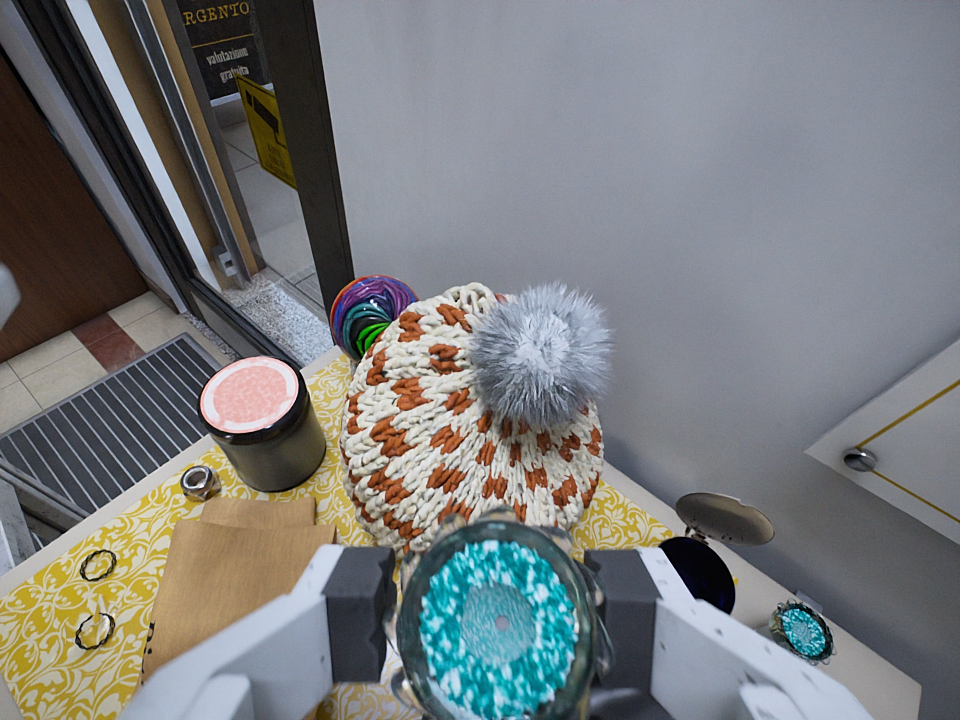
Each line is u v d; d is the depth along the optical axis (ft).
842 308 0.786
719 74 0.710
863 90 0.618
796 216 0.752
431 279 1.535
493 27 0.899
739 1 0.647
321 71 1.402
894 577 1.031
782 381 0.934
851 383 0.848
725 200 0.808
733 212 0.810
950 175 0.611
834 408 0.896
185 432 4.136
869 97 0.618
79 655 0.972
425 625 0.257
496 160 1.079
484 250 1.285
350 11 1.105
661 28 0.724
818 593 1.212
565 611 0.253
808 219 0.744
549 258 1.147
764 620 1.129
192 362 4.620
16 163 3.745
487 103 1.006
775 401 0.970
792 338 0.871
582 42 0.810
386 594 0.299
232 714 0.180
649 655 0.253
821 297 0.798
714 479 1.218
